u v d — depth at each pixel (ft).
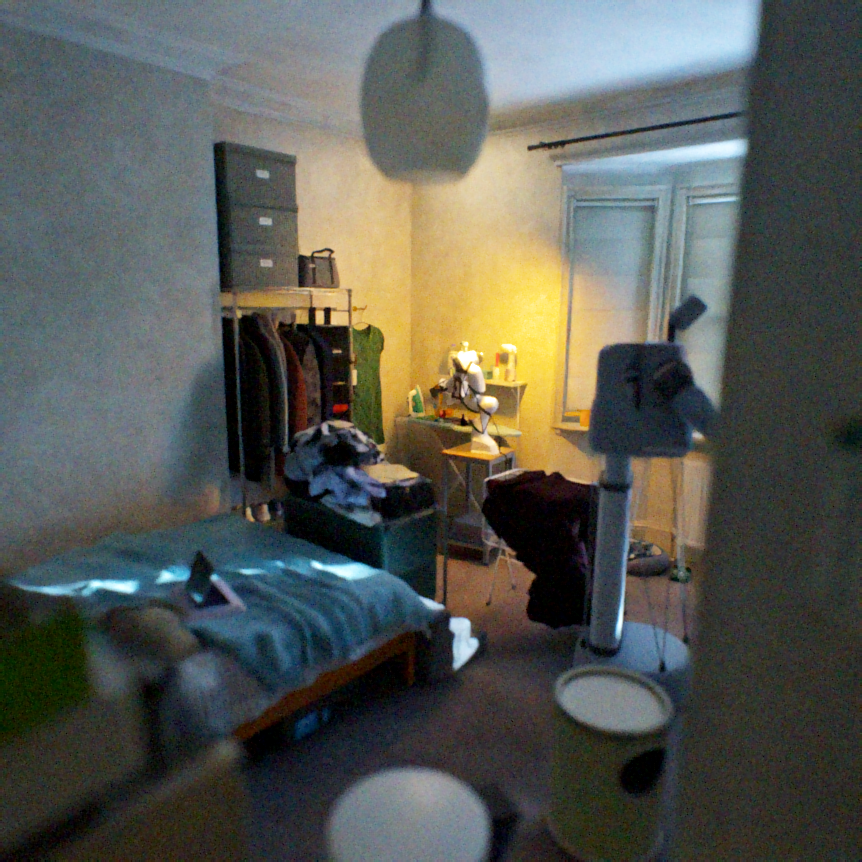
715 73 12.085
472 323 17.028
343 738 9.034
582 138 13.873
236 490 14.915
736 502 3.362
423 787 4.990
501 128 15.567
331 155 15.610
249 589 9.280
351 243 16.439
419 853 4.394
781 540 3.245
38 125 9.943
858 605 3.061
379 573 10.043
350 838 4.518
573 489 11.838
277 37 10.788
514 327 16.197
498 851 4.902
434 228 17.423
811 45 2.885
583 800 6.991
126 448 11.631
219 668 7.708
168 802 3.039
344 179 15.998
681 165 14.267
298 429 13.338
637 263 15.019
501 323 16.434
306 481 12.072
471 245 16.710
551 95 13.647
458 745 8.923
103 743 2.716
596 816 6.941
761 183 3.087
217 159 12.314
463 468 17.903
